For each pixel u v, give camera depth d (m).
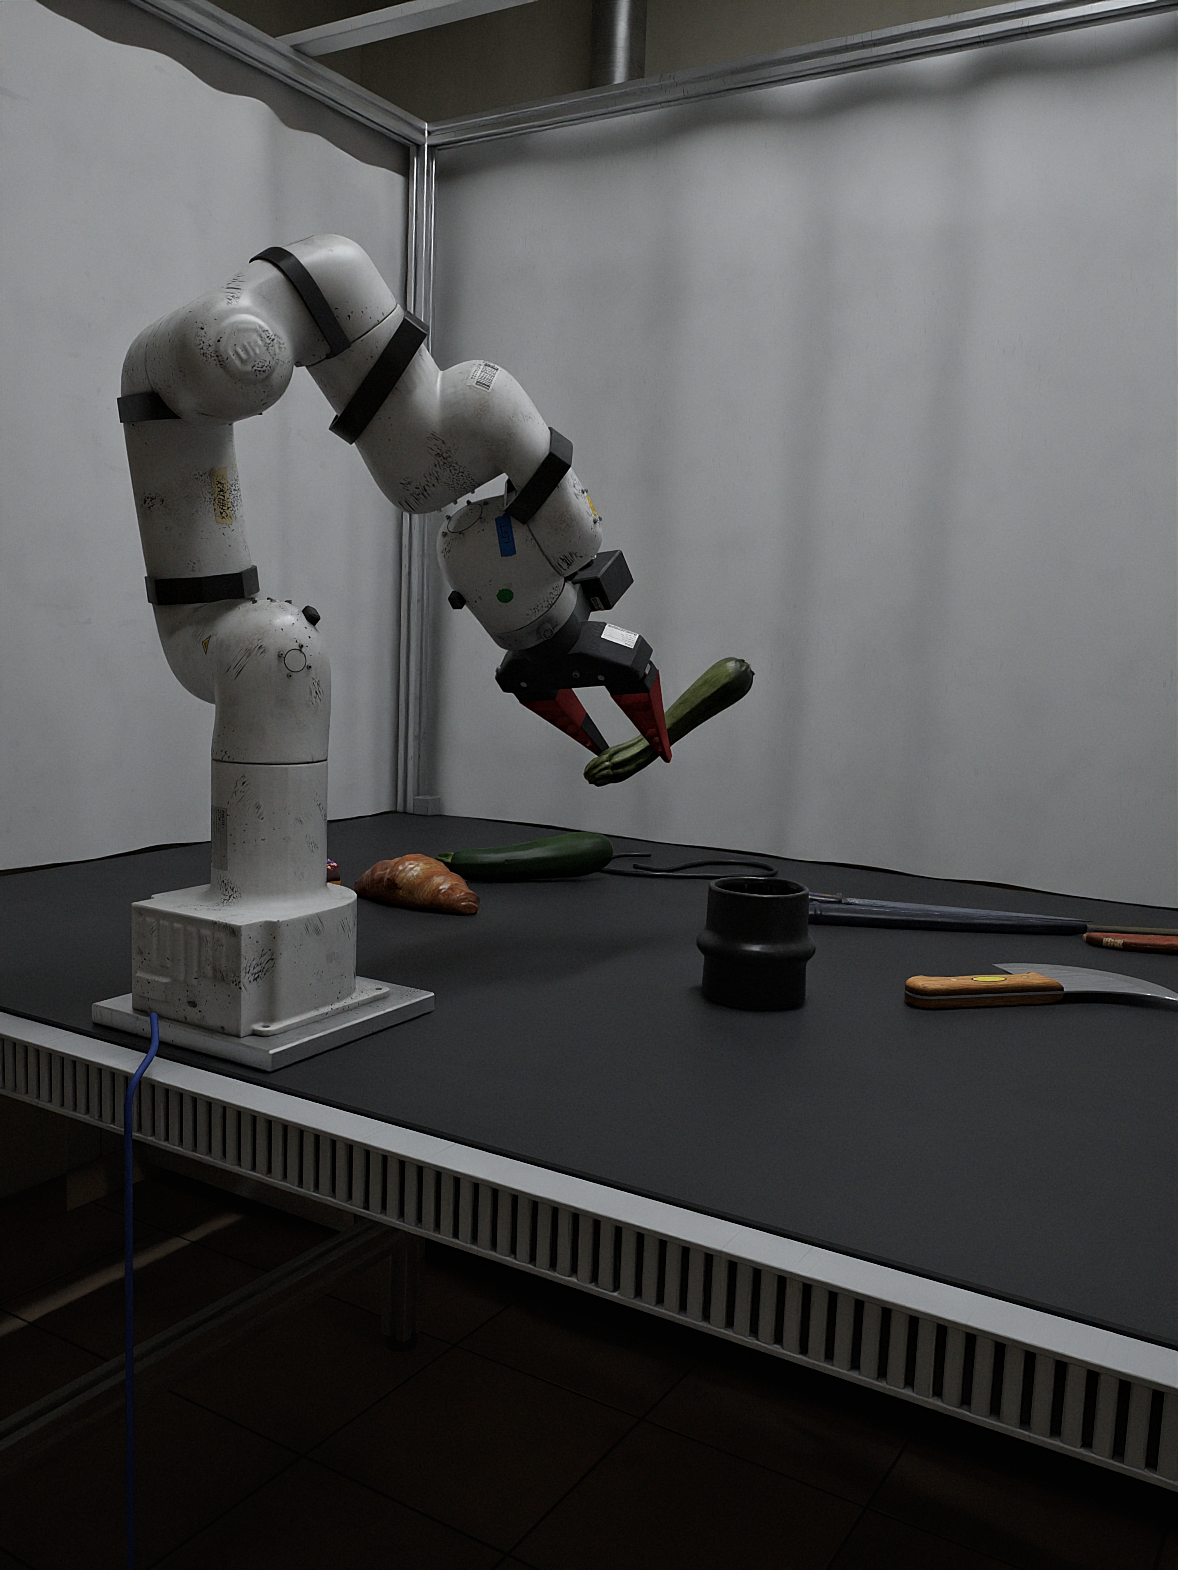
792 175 1.627
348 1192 0.752
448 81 2.711
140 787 1.588
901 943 1.248
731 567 1.707
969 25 1.458
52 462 1.429
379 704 1.943
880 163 1.562
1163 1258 0.626
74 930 1.182
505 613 1.001
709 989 1.029
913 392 1.575
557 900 1.385
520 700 1.138
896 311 1.572
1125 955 1.233
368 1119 0.771
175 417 0.899
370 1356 2.012
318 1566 1.564
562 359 1.819
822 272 1.614
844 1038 0.949
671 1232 0.641
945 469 1.553
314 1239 2.382
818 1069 0.879
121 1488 1.690
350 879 1.456
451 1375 1.969
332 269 0.869
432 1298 2.190
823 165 1.604
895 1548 1.631
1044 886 1.536
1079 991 1.061
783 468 1.668
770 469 1.676
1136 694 1.459
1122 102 1.426
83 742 1.493
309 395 1.759
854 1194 0.685
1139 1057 0.930
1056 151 1.464
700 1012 1.000
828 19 2.286
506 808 1.925
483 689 1.917
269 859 0.895
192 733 1.632
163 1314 2.110
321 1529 1.627
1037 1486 1.760
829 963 1.162
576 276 1.796
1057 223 1.471
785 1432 1.859
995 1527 1.676
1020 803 1.553
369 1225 1.962
